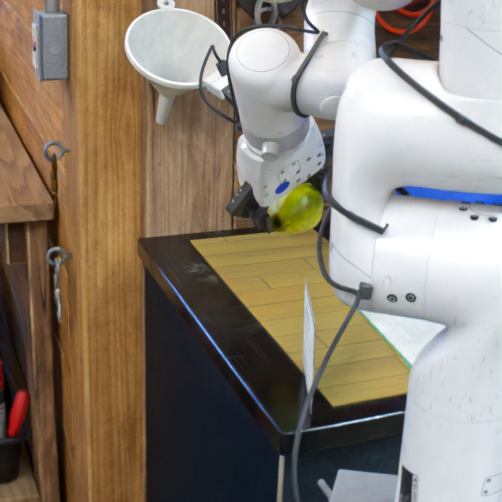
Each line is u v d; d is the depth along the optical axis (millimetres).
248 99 1084
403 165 749
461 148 724
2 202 1802
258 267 1486
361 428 1065
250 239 1598
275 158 1131
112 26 1585
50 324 1887
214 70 1487
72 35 1615
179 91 1465
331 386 1133
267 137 1128
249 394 1133
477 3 704
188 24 1528
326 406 1095
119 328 1682
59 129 1784
